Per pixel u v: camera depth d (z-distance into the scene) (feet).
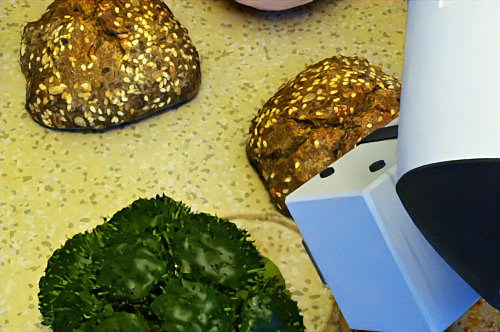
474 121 0.701
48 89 2.096
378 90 2.088
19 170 2.068
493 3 0.711
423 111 0.751
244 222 2.024
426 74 0.756
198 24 2.334
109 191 2.050
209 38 2.310
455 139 0.712
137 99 2.104
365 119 2.021
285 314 1.517
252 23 2.345
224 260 1.532
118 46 2.114
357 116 2.033
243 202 2.052
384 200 1.195
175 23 2.206
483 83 0.702
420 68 0.766
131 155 2.106
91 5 2.181
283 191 2.013
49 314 1.633
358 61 2.161
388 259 1.208
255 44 2.307
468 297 1.241
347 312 1.332
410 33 0.802
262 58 2.284
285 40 2.320
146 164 2.094
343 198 1.217
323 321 1.906
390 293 1.238
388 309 1.258
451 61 0.731
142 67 2.107
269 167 2.048
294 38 2.325
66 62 2.113
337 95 2.047
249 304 1.503
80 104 2.083
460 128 0.710
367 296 1.279
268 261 1.853
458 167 0.705
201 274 1.520
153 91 2.112
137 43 2.119
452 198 0.721
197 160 2.107
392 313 1.256
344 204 1.221
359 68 2.128
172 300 1.466
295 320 1.535
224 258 1.532
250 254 1.560
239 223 2.022
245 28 2.335
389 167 1.217
